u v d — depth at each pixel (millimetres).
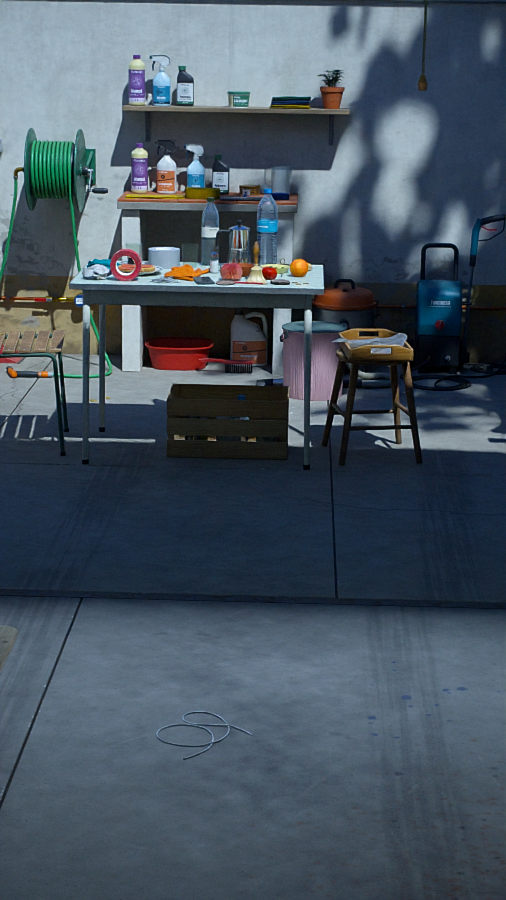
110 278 6819
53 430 7450
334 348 8066
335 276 8971
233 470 6843
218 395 7253
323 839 3788
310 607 5270
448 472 6865
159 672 4731
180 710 4475
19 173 8895
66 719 4407
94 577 5518
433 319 8685
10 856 3692
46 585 5434
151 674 4715
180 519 6167
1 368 8727
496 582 5533
